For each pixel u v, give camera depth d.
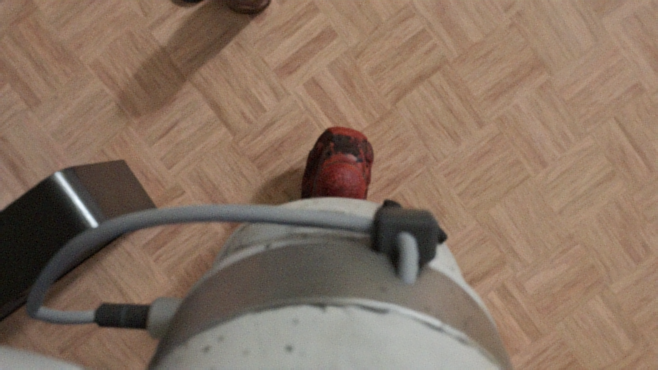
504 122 0.260
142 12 0.251
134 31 0.252
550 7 0.253
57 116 0.257
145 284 0.267
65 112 0.257
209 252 0.266
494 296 0.270
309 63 0.255
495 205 0.265
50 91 0.255
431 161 0.262
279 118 0.258
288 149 0.260
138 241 0.265
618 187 0.264
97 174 0.213
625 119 0.260
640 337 0.274
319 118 0.258
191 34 0.253
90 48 0.253
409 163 0.262
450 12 0.253
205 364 0.070
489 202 0.264
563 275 0.269
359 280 0.083
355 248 0.093
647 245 0.268
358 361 0.066
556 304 0.271
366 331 0.072
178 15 0.252
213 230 0.264
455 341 0.077
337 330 0.071
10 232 0.190
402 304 0.080
